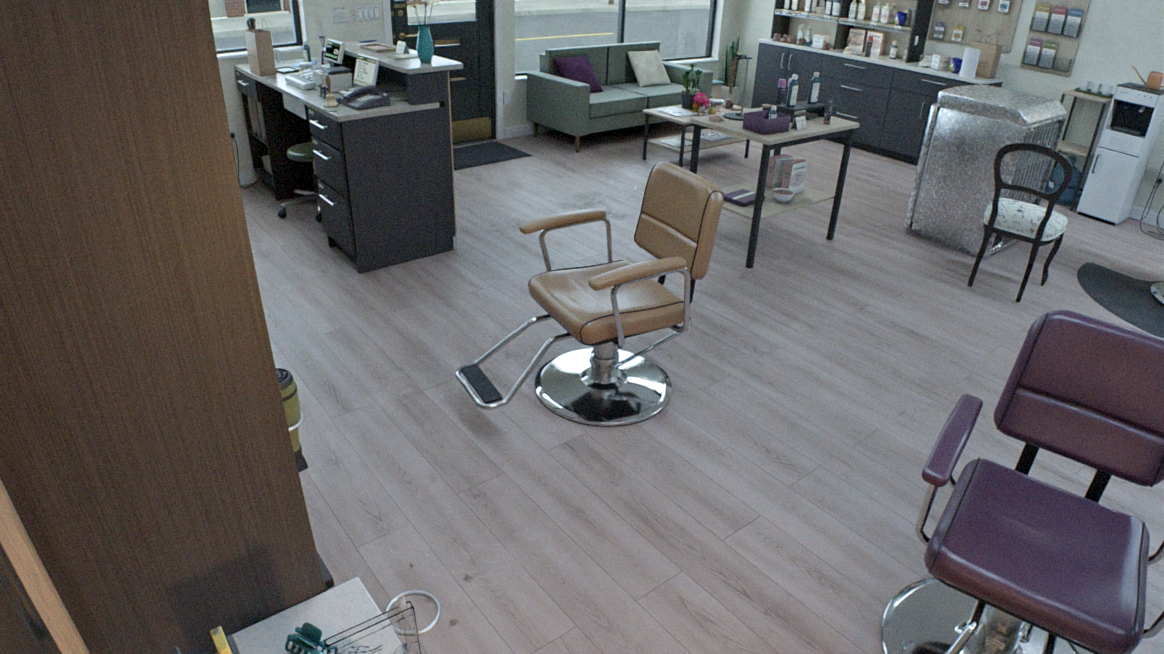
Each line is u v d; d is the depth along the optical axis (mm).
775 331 3598
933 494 1689
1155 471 1698
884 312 3818
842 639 2002
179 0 693
